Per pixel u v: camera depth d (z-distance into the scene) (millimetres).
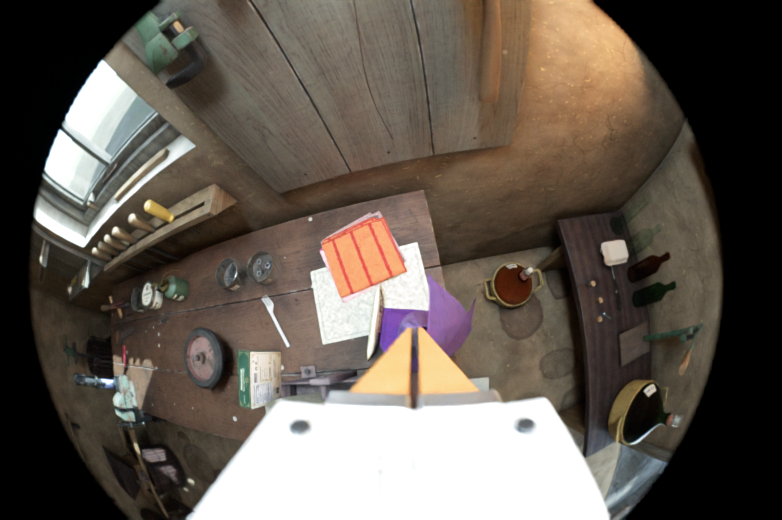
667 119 247
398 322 603
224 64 248
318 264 685
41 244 294
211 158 456
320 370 620
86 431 767
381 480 50
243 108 343
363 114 412
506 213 907
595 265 856
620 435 526
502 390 1237
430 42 273
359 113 409
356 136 465
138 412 1458
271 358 605
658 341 646
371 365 599
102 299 1180
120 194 462
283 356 648
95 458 662
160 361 746
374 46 278
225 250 770
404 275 627
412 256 633
